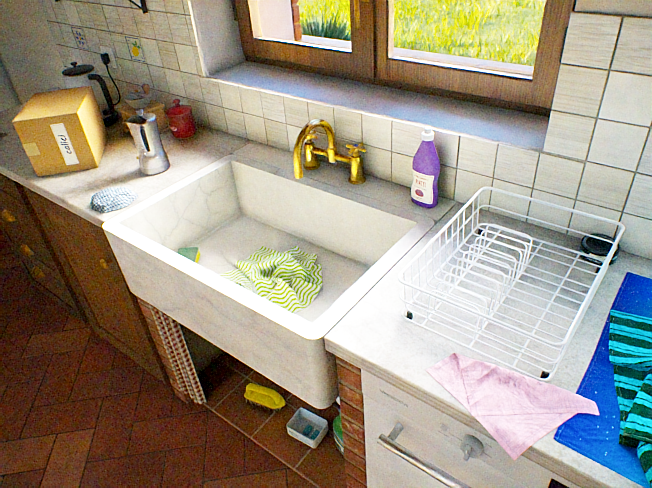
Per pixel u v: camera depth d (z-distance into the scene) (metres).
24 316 2.502
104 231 1.438
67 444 1.903
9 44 2.683
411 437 1.078
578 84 1.062
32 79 2.730
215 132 1.910
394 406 1.048
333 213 1.530
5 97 2.929
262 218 1.773
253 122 1.769
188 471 1.784
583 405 0.859
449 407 0.896
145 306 1.717
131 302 1.729
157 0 1.750
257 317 1.125
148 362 1.988
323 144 1.614
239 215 1.822
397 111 1.444
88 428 1.956
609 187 1.132
